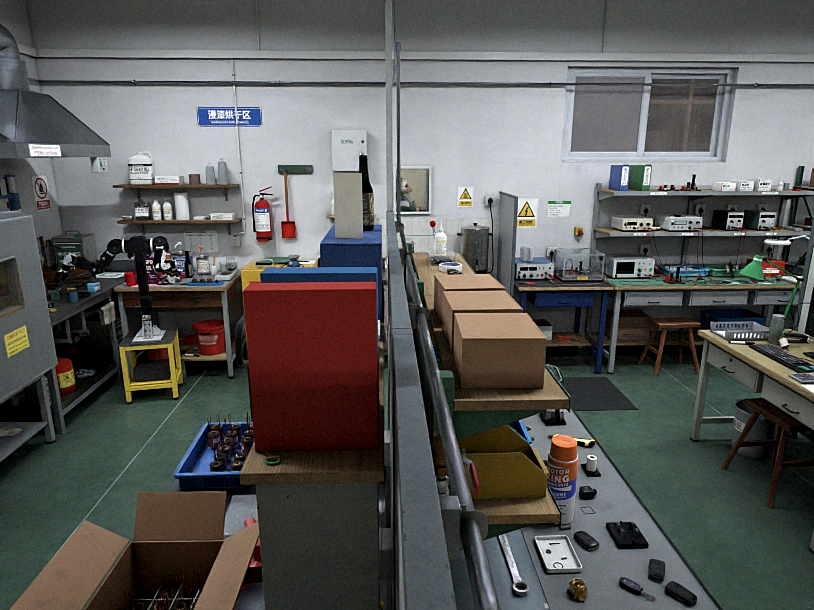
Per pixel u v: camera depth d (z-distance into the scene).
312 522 0.903
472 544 0.549
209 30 4.711
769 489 3.068
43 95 3.923
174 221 4.887
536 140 5.041
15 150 3.356
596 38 4.840
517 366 1.163
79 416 4.112
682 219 4.862
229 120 4.899
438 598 0.436
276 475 0.868
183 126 4.900
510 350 1.154
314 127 4.942
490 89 4.915
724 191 4.768
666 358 5.279
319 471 0.871
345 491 0.891
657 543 1.557
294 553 0.917
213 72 4.796
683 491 3.202
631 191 4.739
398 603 0.898
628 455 3.583
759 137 5.107
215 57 4.730
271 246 5.198
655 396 4.453
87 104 4.825
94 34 4.687
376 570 0.931
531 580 1.425
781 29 4.876
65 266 4.160
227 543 1.298
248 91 4.846
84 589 1.159
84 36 4.688
